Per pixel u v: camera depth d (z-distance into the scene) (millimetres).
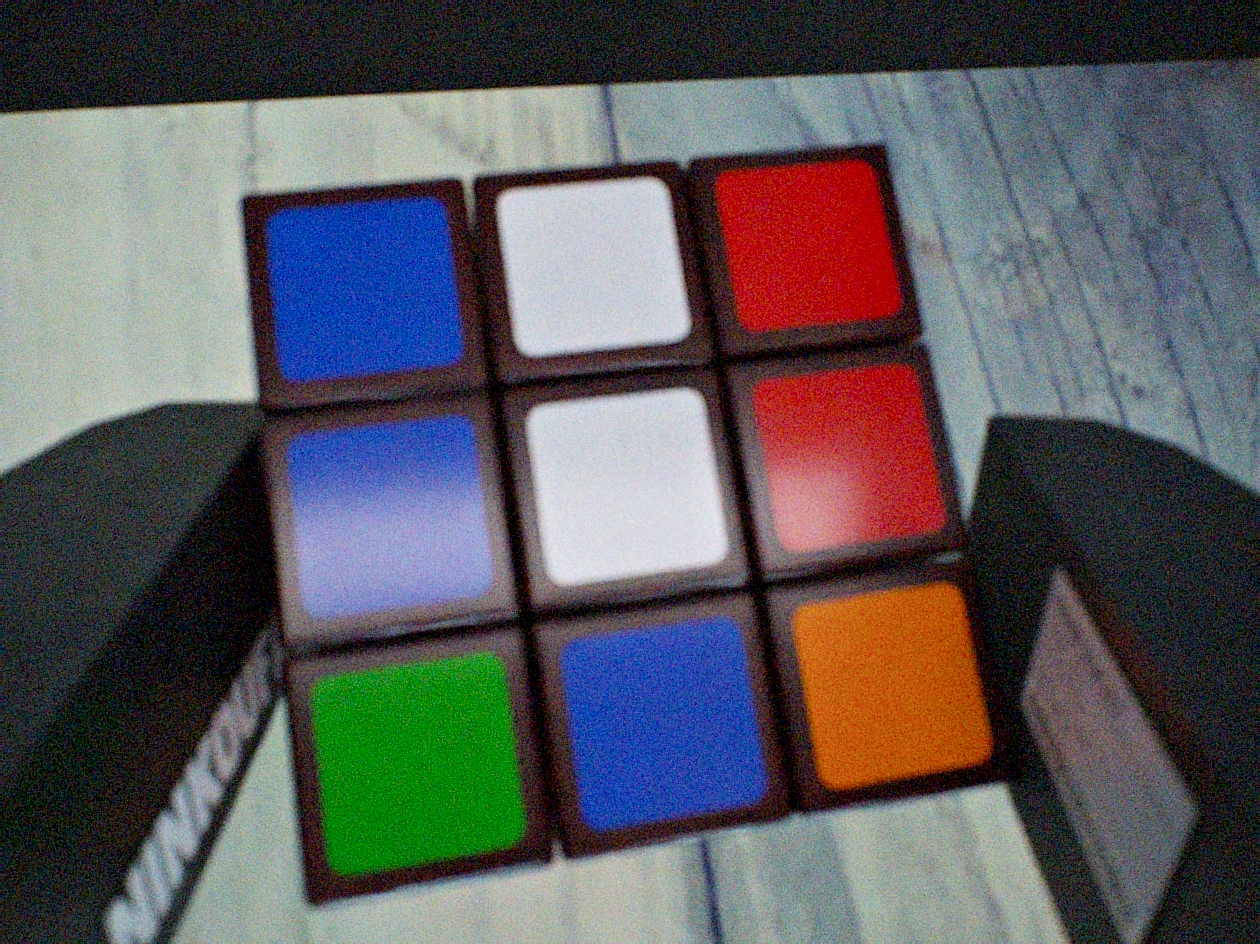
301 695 79
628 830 80
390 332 85
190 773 76
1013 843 141
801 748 83
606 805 80
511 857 78
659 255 89
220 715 81
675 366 88
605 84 155
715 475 86
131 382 138
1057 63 165
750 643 84
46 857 57
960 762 84
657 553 84
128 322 139
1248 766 56
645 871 134
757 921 135
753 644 84
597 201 89
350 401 84
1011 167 161
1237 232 164
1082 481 83
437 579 82
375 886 77
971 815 141
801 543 86
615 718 81
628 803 80
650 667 82
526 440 85
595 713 81
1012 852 141
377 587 81
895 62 162
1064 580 76
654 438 86
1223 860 55
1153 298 160
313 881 76
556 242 88
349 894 77
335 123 148
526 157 151
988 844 141
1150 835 63
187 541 75
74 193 142
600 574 83
